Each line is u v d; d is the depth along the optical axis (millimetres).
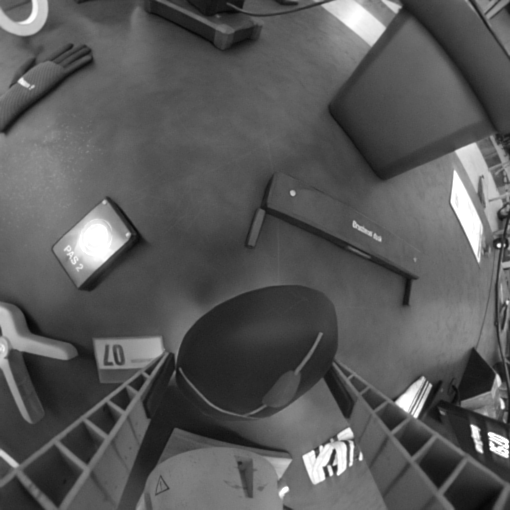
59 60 188
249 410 64
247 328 60
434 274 404
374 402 58
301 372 59
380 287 336
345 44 451
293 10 223
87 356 191
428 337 377
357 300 316
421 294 377
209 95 280
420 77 183
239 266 264
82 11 210
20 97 163
